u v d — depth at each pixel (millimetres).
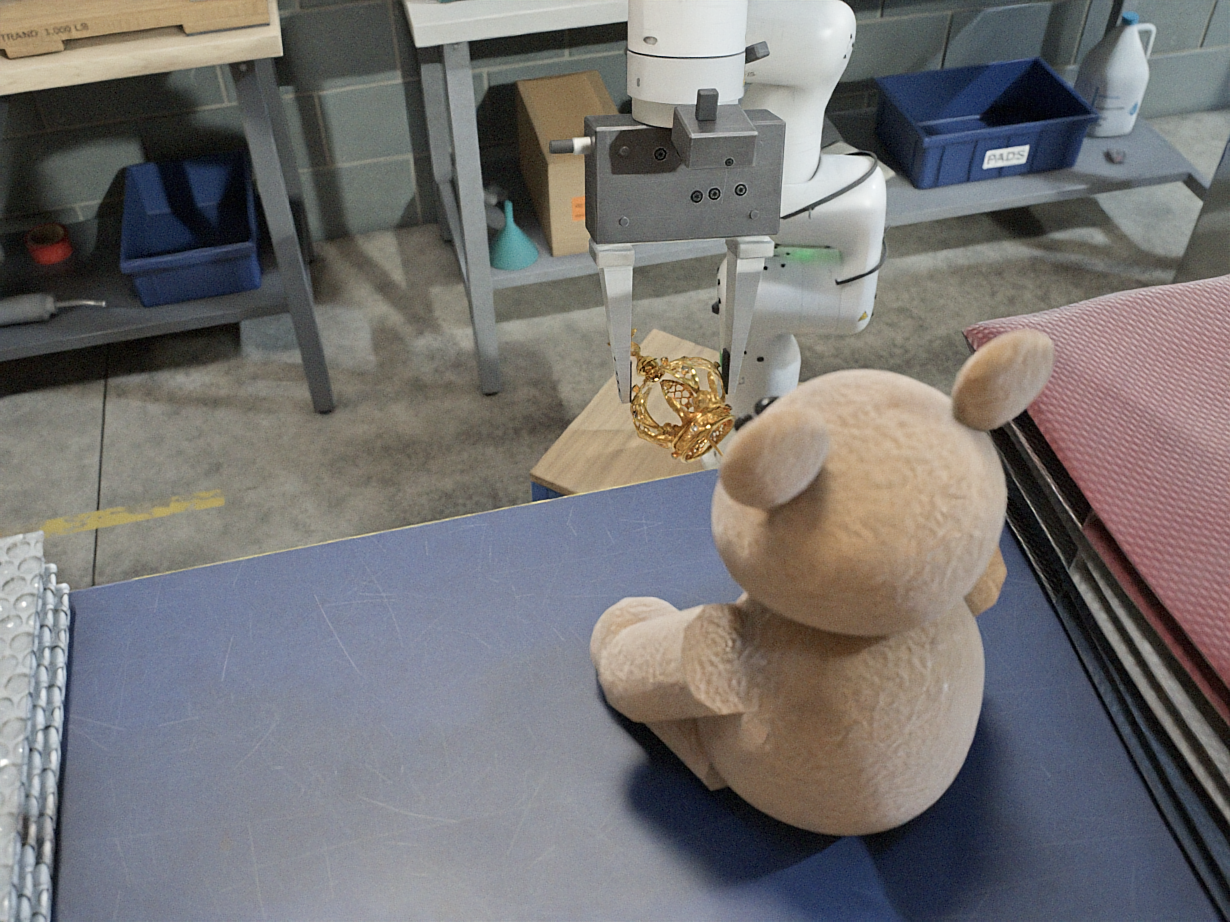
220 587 542
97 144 2765
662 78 741
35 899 424
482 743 485
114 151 2787
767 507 341
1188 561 445
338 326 2856
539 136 2612
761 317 1312
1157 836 453
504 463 2536
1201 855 437
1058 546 515
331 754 482
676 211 792
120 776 476
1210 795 429
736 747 407
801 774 395
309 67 2764
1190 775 446
